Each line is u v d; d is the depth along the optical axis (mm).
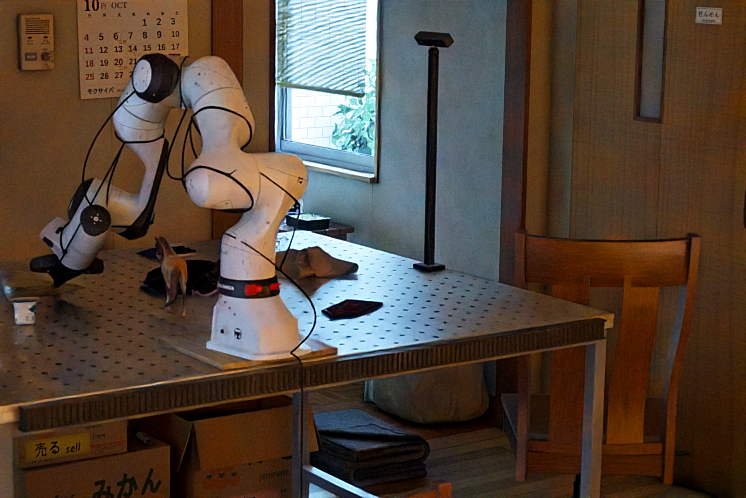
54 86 4795
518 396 4351
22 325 3586
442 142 6409
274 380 3249
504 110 5901
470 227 6316
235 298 3332
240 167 3288
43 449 4594
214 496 4917
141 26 4923
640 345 4259
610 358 5683
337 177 7018
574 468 4391
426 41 4190
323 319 3687
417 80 6503
